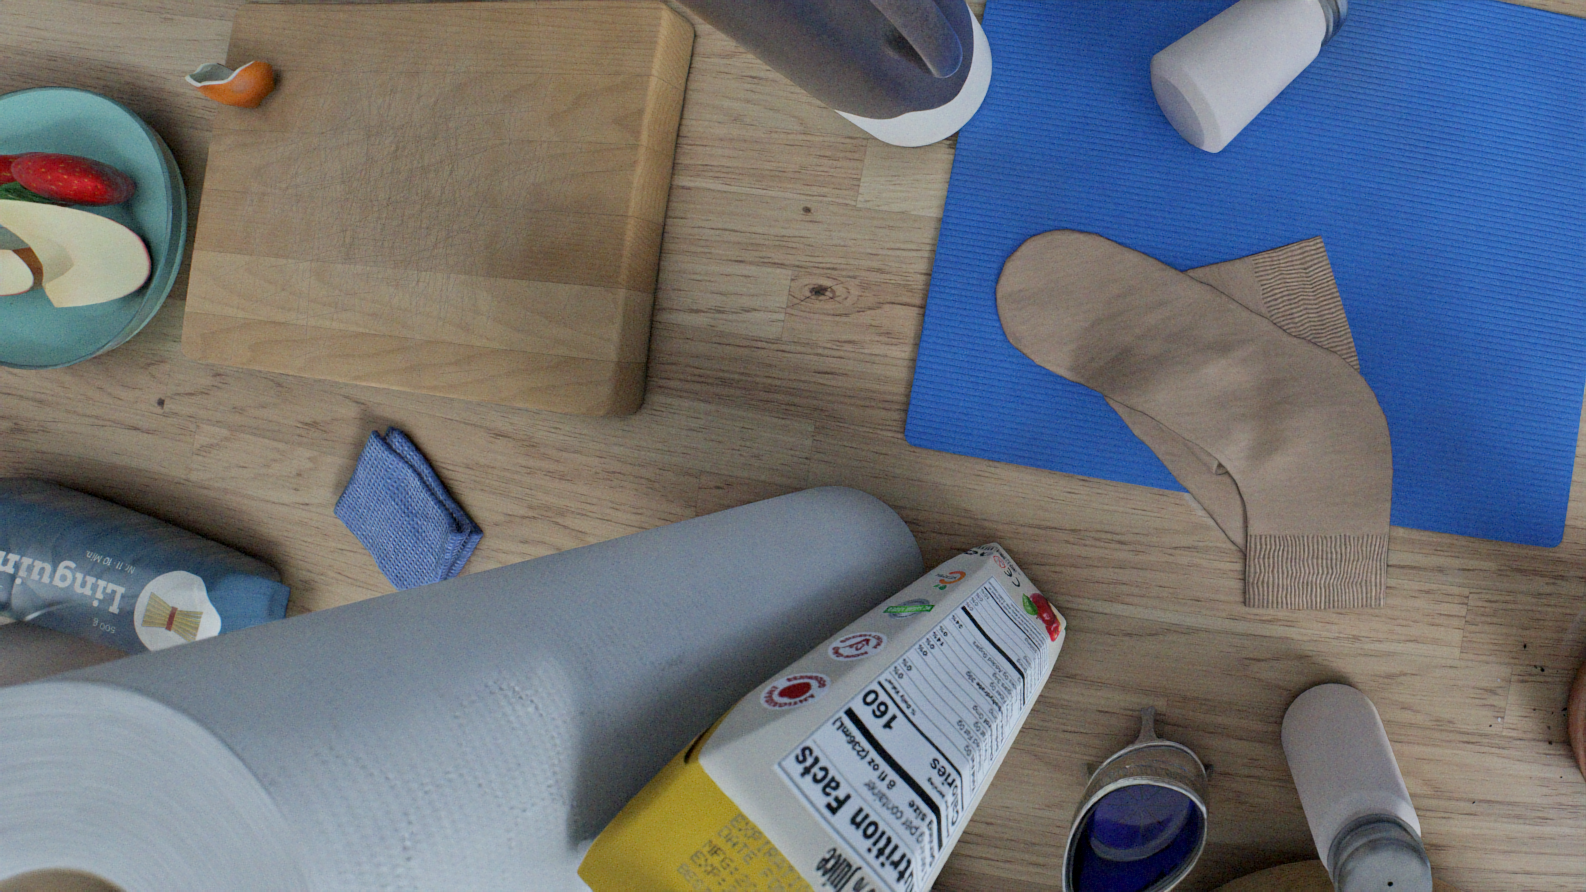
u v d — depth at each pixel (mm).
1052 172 313
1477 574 308
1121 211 312
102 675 81
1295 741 275
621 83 294
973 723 186
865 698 159
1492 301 311
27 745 78
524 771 113
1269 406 301
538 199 292
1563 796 304
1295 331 307
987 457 307
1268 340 305
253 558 298
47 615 271
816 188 315
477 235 291
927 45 193
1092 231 311
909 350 312
